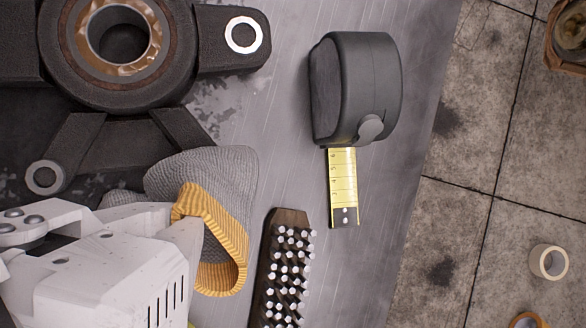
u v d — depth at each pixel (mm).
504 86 1438
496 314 1415
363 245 365
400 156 374
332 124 306
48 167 284
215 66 306
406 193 375
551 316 1460
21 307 118
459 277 1389
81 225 161
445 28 386
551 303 1461
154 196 236
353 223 354
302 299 353
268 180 349
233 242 212
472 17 1418
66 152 286
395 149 373
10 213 148
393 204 372
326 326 357
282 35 354
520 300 1435
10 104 310
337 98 293
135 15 297
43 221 147
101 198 321
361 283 364
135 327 119
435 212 1375
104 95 281
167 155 305
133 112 294
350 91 283
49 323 115
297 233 334
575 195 1490
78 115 288
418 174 378
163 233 172
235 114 344
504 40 1442
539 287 1452
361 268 365
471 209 1403
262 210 348
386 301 369
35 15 278
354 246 364
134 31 329
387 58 290
